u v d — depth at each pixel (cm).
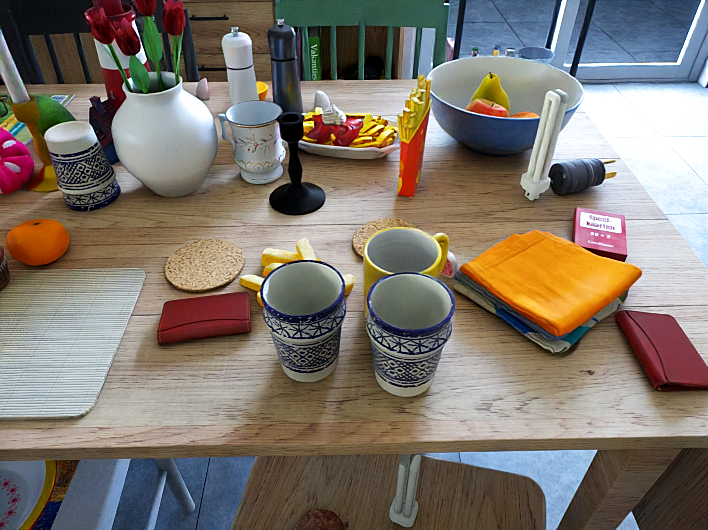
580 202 79.1
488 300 62.4
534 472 126.6
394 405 53.0
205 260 68.9
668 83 295.0
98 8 78.7
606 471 68.8
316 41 230.0
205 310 61.4
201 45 225.9
